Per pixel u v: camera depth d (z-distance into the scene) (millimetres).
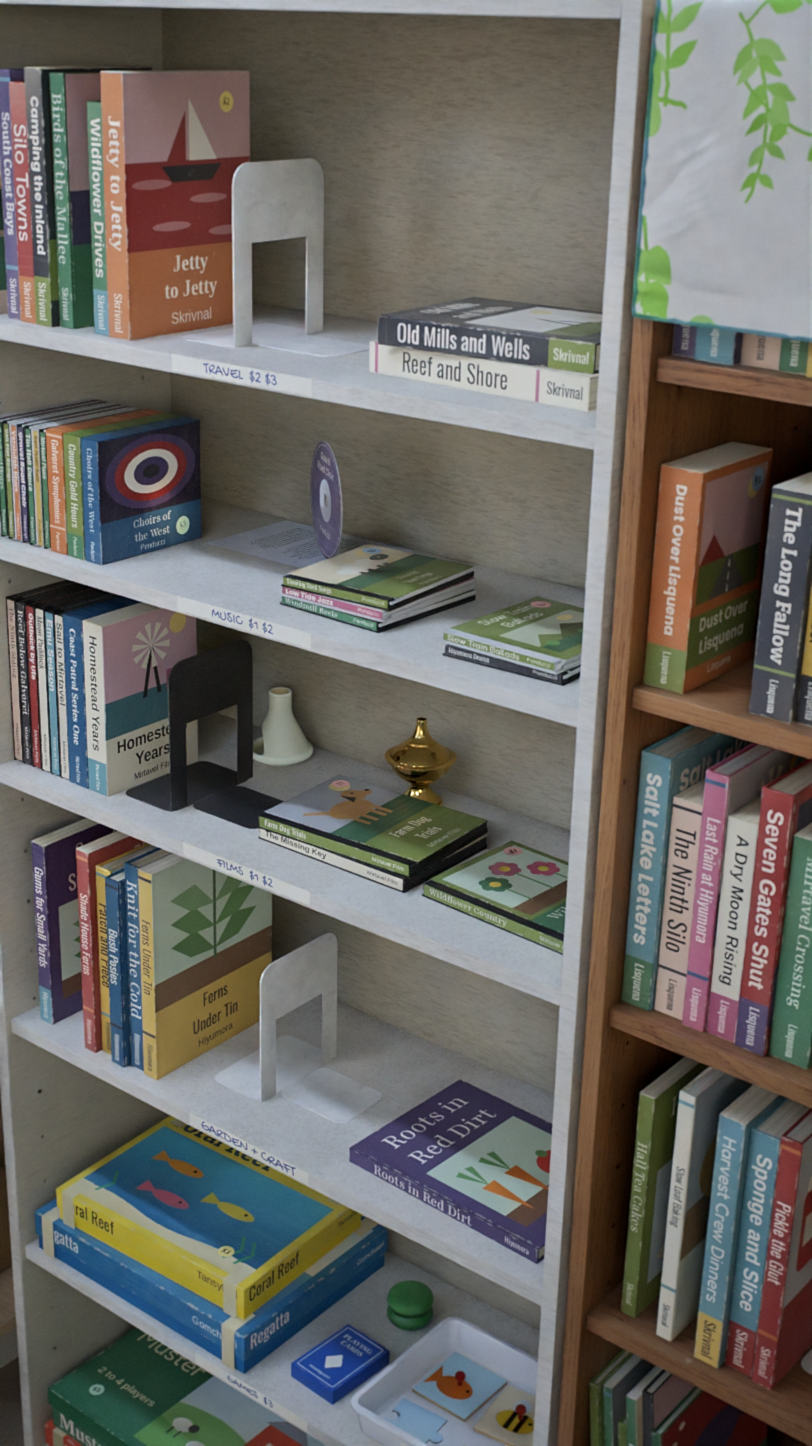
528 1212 1776
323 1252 2148
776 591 1354
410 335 1547
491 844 1852
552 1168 1630
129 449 1819
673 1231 1594
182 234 1738
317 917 2166
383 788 1907
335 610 1680
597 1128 1589
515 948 1644
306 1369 2024
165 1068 2018
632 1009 1547
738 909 1461
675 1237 1595
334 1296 2151
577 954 1543
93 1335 2389
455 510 1868
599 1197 1627
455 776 1967
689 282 1299
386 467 1909
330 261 1881
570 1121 1605
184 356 1651
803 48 1201
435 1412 1987
